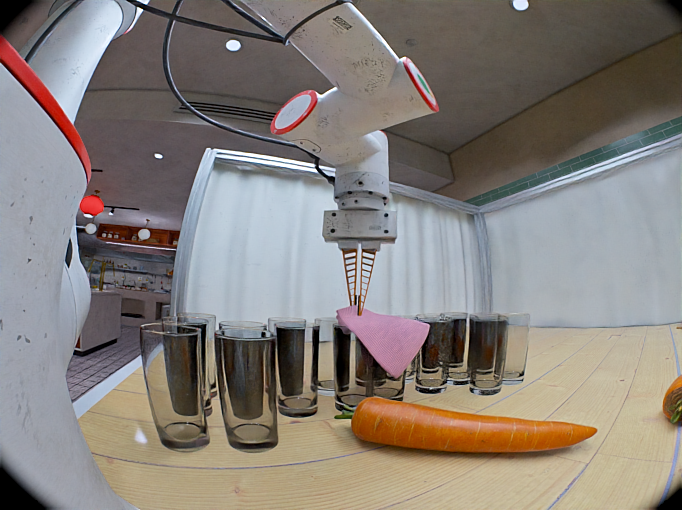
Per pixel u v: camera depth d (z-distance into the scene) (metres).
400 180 2.517
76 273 0.090
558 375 0.303
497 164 1.949
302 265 0.823
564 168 1.360
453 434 0.151
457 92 1.567
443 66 1.304
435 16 0.853
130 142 1.509
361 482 0.120
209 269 0.685
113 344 2.279
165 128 1.440
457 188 2.412
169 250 5.272
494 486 0.090
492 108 1.687
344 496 0.100
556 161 1.416
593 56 0.750
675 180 0.362
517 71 1.188
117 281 5.869
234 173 0.787
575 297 0.740
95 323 1.886
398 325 0.307
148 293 3.930
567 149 1.315
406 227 1.039
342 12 0.126
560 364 0.356
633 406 0.120
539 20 0.653
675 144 0.309
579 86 1.071
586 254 0.718
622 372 0.220
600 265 0.666
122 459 0.080
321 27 0.136
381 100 0.206
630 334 0.411
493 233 1.175
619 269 0.585
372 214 0.327
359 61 0.169
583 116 1.129
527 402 0.234
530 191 0.938
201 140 1.687
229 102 1.603
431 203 1.135
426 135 2.237
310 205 0.886
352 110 0.224
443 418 0.170
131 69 1.010
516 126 1.721
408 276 0.986
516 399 0.253
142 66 1.024
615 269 0.599
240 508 0.072
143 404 0.192
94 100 1.062
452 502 0.082
